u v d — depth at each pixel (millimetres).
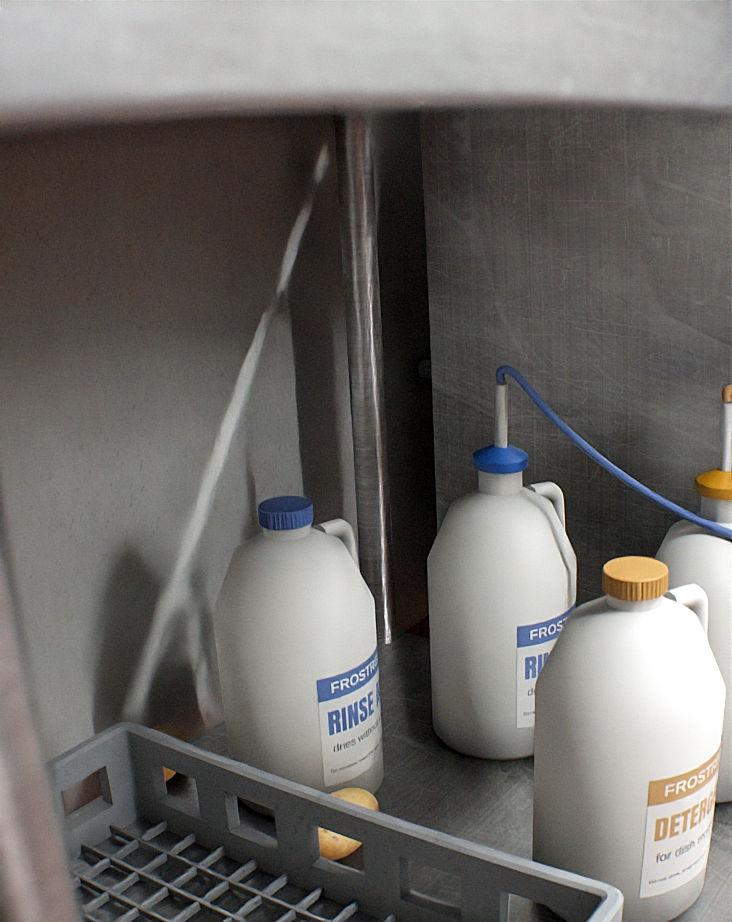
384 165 1447
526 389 1050
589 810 809
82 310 1073
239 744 1021
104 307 1096
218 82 186
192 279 1191
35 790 240
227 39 186
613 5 311
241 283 1255
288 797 901
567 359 1288
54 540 1079
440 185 1323
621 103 323
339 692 990
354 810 865
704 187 1137
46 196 1017
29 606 1062
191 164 1166
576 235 1240
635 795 793
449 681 1106
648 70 336
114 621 1158
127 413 1139
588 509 1322
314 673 976
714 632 947
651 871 812
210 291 1216
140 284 1131
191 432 1220
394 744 1152
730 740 973
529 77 274
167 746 977
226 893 920
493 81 260
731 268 1145
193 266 1190
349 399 1448
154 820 1023
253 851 949
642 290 1211
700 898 866
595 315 1252
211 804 964
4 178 974
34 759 239
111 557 1145
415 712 1215
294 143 1296
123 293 1114
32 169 998
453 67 245
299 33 201
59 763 948
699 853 834
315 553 989
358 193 1231
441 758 1120
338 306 1405
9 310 1001
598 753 792
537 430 1335
